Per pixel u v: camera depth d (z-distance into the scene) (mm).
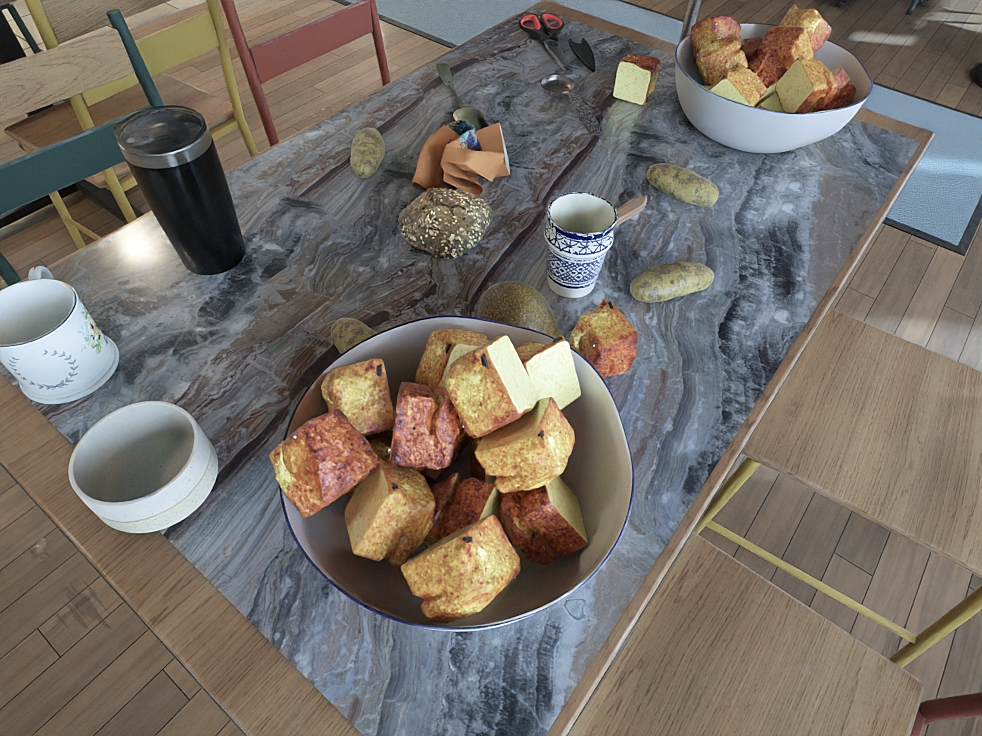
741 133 870
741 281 755
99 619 1206
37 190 997
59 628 1194
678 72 904
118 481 556
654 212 834
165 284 724
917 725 737
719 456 601
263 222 798
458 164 796
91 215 1955
